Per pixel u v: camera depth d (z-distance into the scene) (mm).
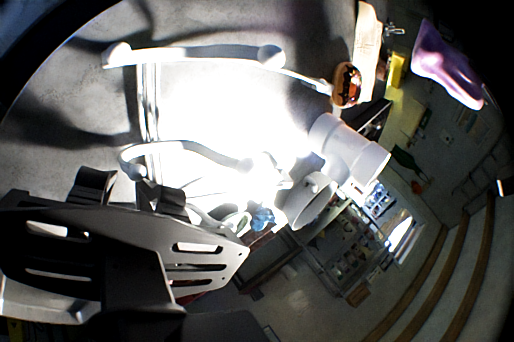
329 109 272
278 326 1818
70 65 66
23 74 163
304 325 1709
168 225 73
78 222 52
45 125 88
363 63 180
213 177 265
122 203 207
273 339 1760
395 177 1849
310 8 88
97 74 88
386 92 1168
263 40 124
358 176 244
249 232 511
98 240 61
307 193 413
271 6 86
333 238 1989
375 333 1233
